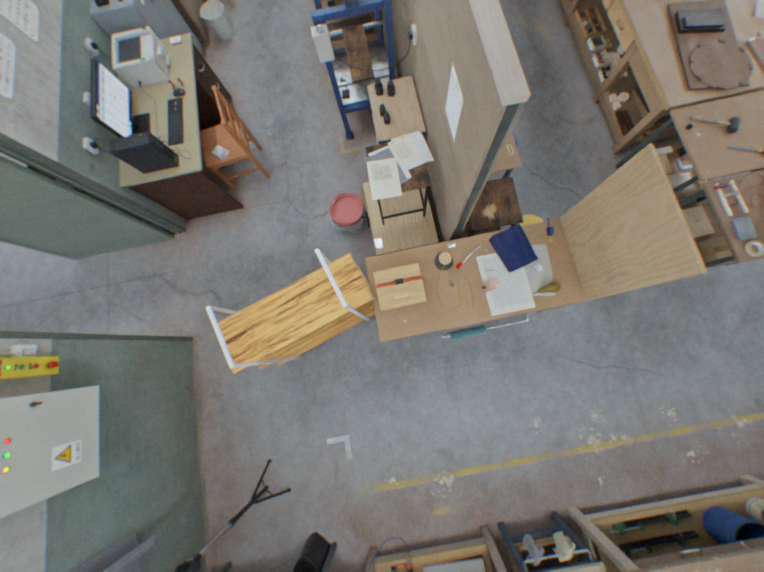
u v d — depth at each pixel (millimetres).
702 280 2785
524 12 3470
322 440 2722
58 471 1542
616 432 2589
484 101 1190
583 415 2630
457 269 2132
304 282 2129
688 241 1267
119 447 2059
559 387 2685
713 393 2601
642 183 1429
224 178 3050
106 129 2474
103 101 2237
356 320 2789
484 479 2582
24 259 3257
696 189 2759
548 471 2564
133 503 2076
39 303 3148
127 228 2832
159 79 2633
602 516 2328
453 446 2646
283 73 3513
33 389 1662
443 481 2597
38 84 2015
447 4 1379
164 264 3145
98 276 3165
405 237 2644
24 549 1499
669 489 2485
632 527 2221
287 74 3507
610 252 1727
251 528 2621
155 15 2793
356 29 2776
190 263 3129
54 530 1629
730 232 2144
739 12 2479
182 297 3064
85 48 2432
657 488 2492
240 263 3095
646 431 2577
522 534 2327
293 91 3457
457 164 1744
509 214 2448
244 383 2861
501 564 2071
